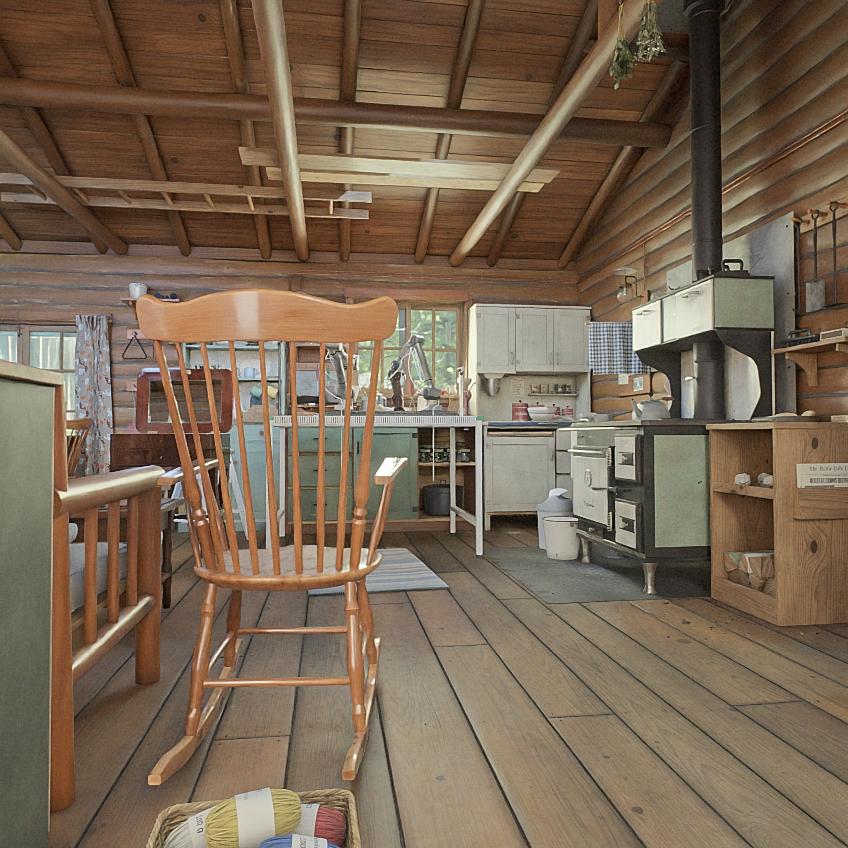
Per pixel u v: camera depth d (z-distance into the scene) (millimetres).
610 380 5200
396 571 3523
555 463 5155
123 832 1225
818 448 2567
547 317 5461
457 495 5181
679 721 1696
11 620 1050
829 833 1219
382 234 5440
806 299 2931
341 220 5122
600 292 5371
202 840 1085
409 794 1352
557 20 3676
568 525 3846
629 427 3033
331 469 4884
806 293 2932
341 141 4360
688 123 4057
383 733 1638
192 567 3684
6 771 1034
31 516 1120
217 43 3706
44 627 1172
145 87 3960
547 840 1197
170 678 2000
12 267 5179
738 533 2975
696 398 3490
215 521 1536
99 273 5275
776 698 1841
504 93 4135
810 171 3032
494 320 5400
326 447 4883
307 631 1896
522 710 1764
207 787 1380
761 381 3107
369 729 1636
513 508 5079
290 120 3088
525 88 4106
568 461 5152
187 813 1165
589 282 5610
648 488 3013
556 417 5410
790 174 3177
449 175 3985
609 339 4209
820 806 1307
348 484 4900
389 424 3885
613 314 5125
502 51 3849
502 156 4664
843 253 2837
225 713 1747
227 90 4010
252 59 3817
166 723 1688
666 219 4344
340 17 3594
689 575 3431
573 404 5798
